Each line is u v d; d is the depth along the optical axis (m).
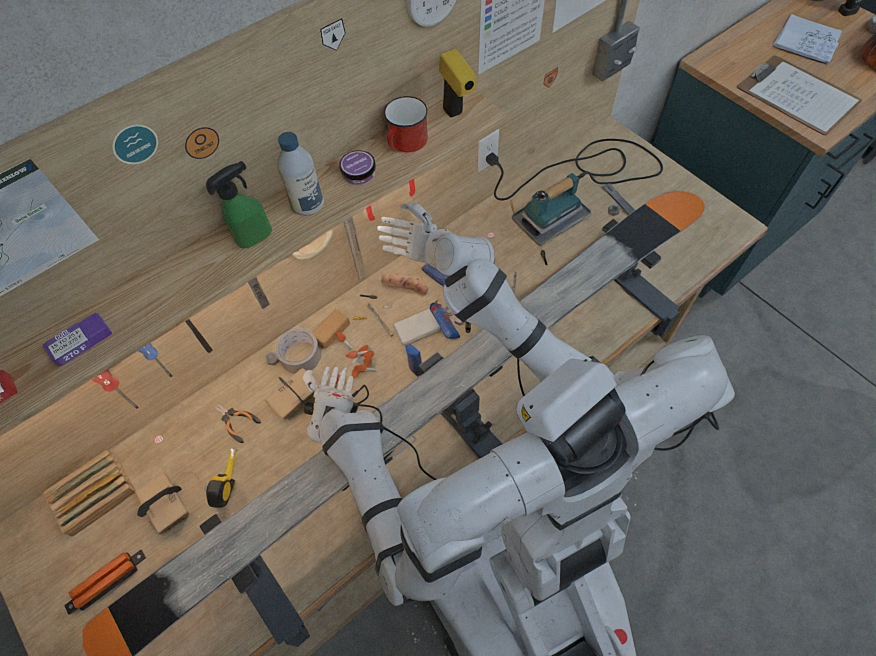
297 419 1.573
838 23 2.217
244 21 1.046
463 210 1.876
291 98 1.188
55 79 0.916
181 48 1.007
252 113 1.154
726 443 2.439
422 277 1.779
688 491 2.350
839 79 2.072
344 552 1.409
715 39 2.191
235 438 1.540
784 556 2.227
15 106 0.906
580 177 1.797
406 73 1.341
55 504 1.440
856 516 2.289
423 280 1.774
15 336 1.144
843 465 2.384
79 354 1.141
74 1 0.865
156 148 1.074
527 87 1.665
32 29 0.855
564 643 1.840
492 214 1.887
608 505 1.047
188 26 0.991
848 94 2.030
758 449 2.424
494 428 1.547
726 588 2.179
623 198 1.896
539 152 1.939
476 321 1.182
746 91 2.050
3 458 1.329
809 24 2.199
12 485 1.403
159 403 1.549
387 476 1.194
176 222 1.208
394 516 1.134
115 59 0.952
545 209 1.777
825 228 2.949
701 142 2.275
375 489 1.163
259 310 1.559
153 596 1.228
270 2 1.054
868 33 2.186
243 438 1.551
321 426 1.254
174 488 1.440
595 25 1.677
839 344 2.642
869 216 2.977
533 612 1.717
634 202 1.896
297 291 1.609
